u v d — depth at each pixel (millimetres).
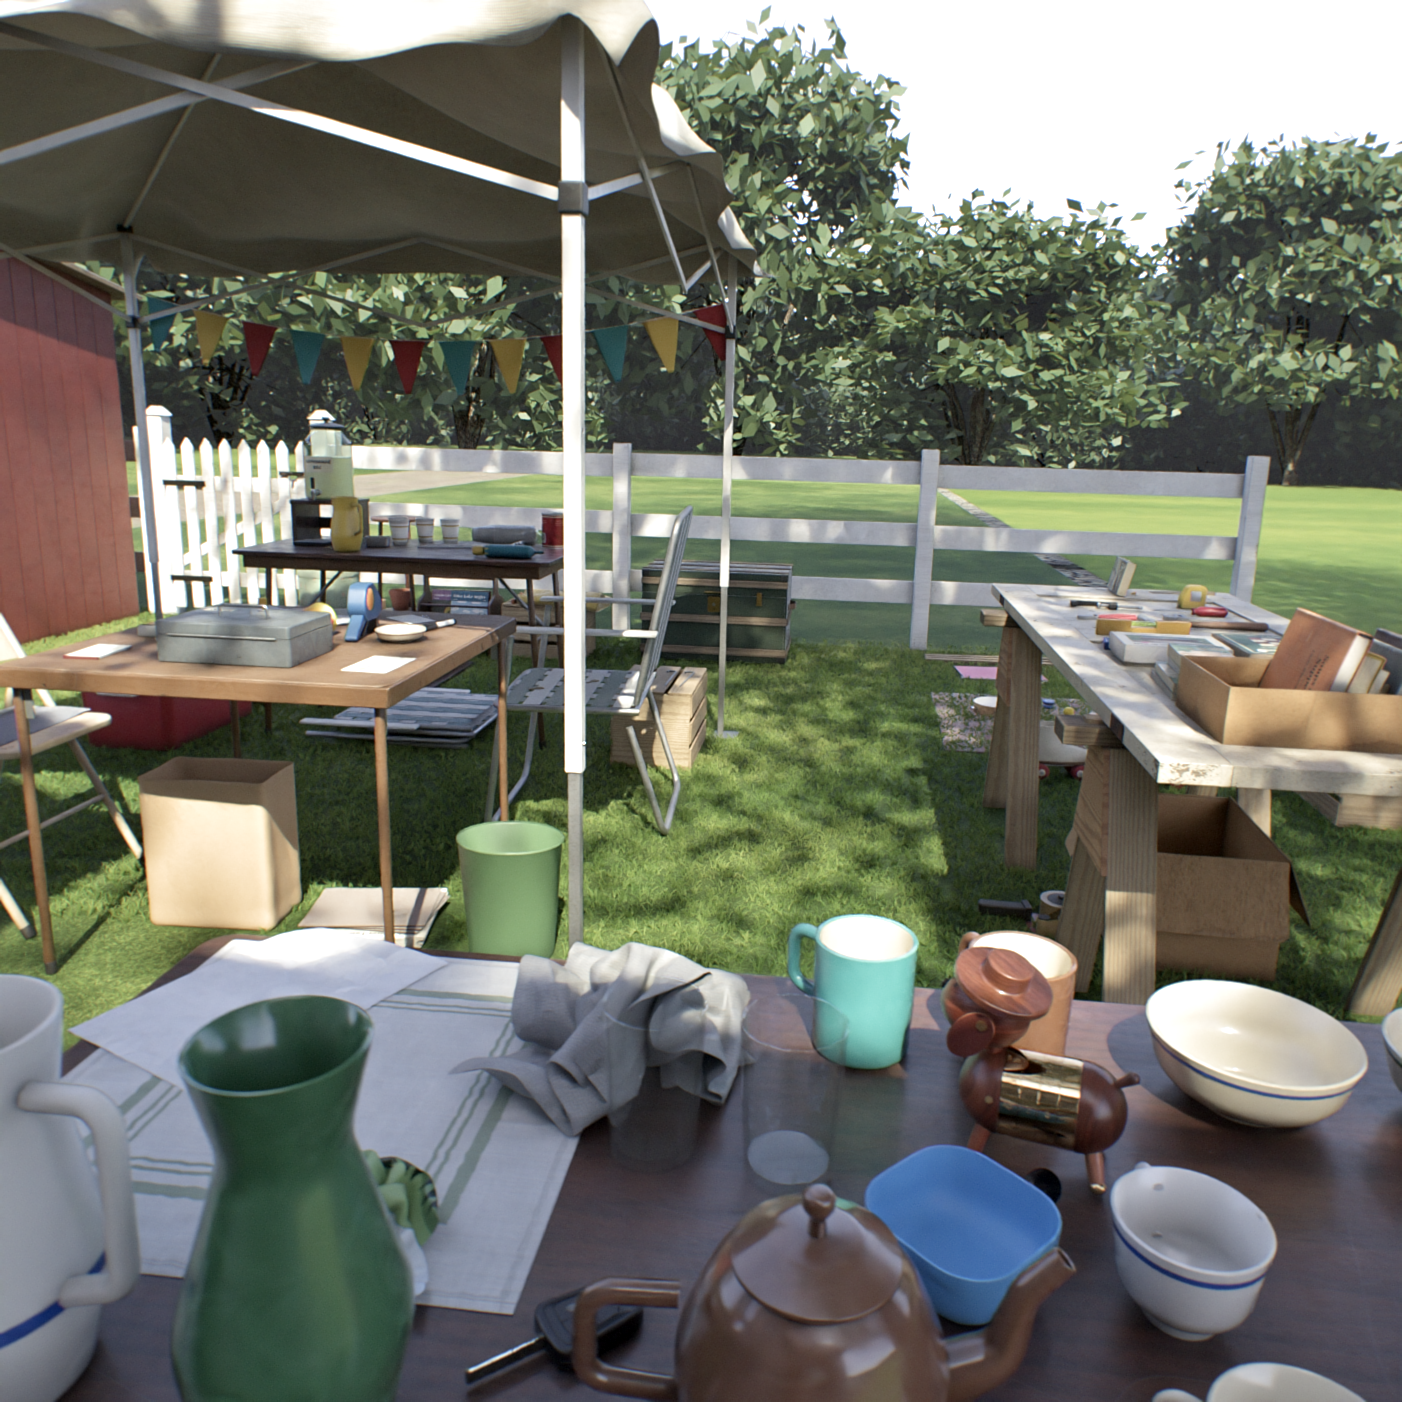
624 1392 522
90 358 6147
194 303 4298
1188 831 2947
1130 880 1990
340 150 3431
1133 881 1989
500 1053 858
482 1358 579
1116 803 2007
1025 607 3144
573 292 1764
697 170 2948
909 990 848
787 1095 814
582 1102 760
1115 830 2002
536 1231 670
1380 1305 630
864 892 2928
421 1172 674
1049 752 3966
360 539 4082
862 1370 470
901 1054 857
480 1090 809
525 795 3639
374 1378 482
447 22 1630
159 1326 594
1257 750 1746
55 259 3992
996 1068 732
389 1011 914
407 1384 562
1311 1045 840
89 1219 549
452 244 4189
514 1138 756
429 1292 621
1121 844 1998
